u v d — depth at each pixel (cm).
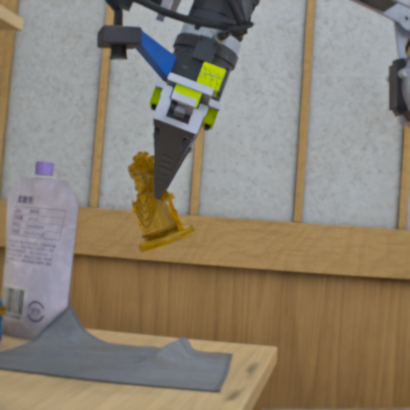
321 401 130.0
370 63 133.7
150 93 137.7
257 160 134.6
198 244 133.4
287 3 136.1
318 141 133.7
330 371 130.3
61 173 138.4
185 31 85.6
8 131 140.1
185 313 133.8
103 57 138.3
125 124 137.7
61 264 113.4
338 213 132.4
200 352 113.5
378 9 92.5
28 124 139.8
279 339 131.7
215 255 133.0
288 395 130.7
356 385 129.6
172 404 81.6
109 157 137.6
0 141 138.8
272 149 134.5
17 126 140.0
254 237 132.5
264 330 132.1
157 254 134.1
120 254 134.8
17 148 139.7
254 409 131.2
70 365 96.1
